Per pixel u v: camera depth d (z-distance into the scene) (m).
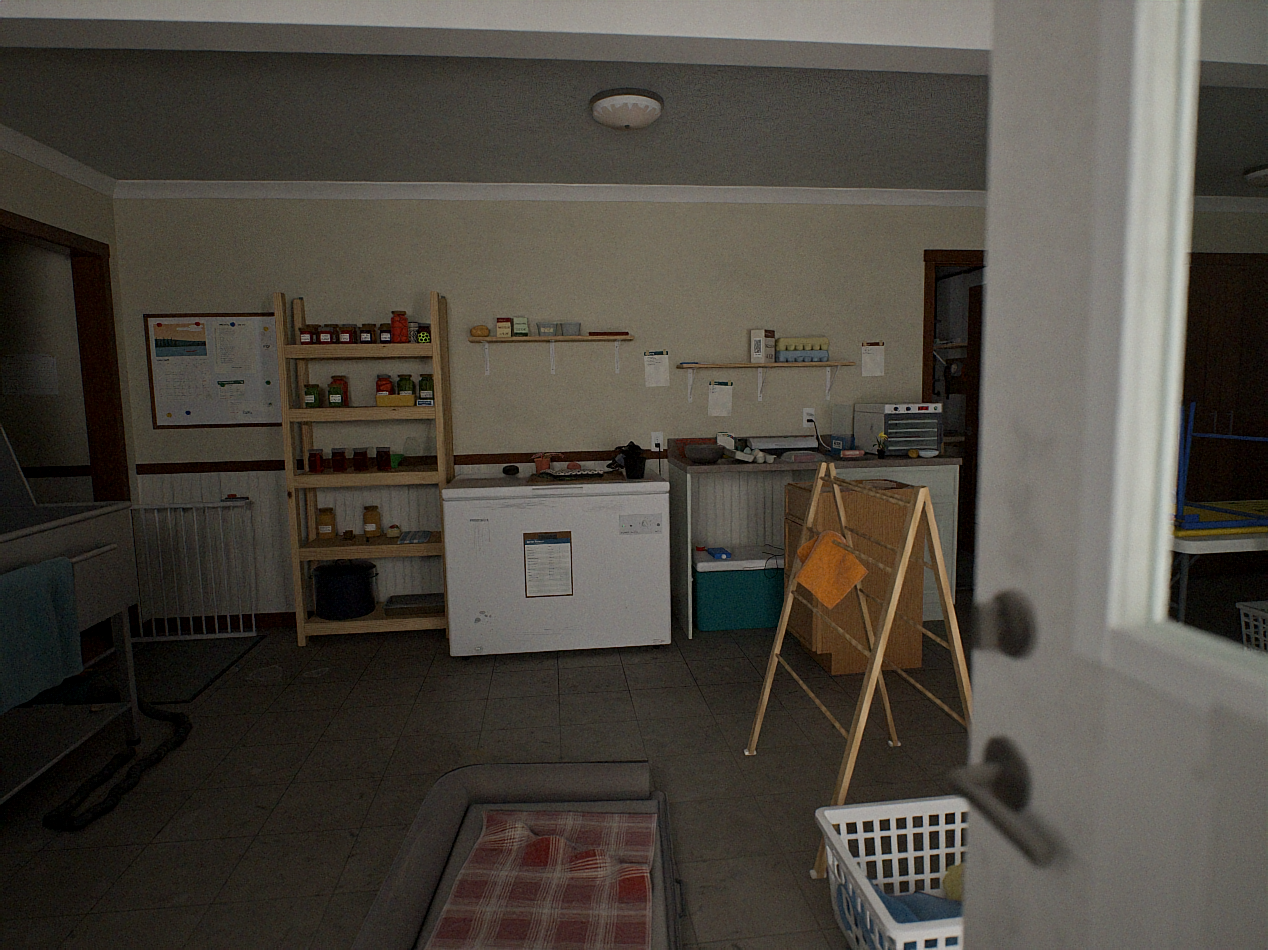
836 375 4.469
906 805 1.847
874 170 3.950
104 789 2.486
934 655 3.603
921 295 4.478
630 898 1.762
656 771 2.558
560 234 4.188
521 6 1.924
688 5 1.973
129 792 2.465
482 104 2.946
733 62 2.147
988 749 0.694
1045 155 0.602
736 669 3.476
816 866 1.989
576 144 3.452
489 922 1.690
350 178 3.916
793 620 3.613
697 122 3.194
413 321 4.145
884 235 4.410
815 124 3.240
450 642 3.606
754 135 3.371
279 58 2.497
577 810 2.149
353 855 2.114
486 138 3.344
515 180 4.023
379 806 2.367
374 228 4.067
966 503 5.729
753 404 4.427
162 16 1.826
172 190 3.903
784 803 2.345
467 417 4.237
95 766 2.643
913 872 1.850
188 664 3.635
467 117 3.082
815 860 2.002
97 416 3.835
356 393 4.151
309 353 3.748
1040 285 0.615
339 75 2.644
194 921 1.849
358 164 3.680
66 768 2.630
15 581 2.040
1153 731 0.516
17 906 1.906
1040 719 0.633
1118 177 0.521
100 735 2.889
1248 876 0.427
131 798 2.428
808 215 4.343
